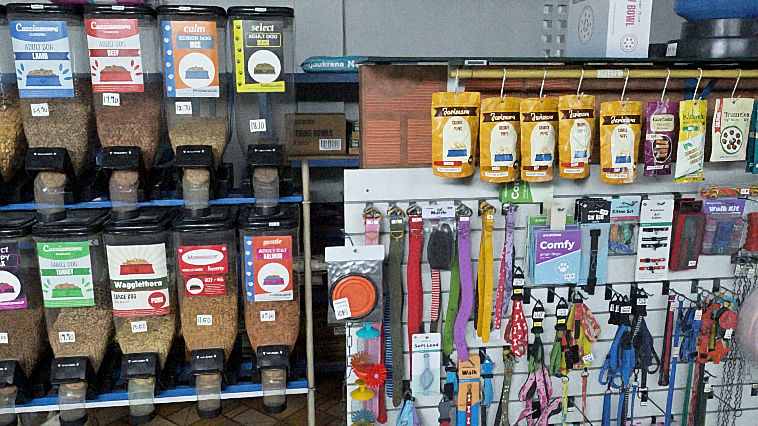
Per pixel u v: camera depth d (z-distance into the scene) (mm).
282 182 2148
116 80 2018
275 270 2216
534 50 4349
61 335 2162
